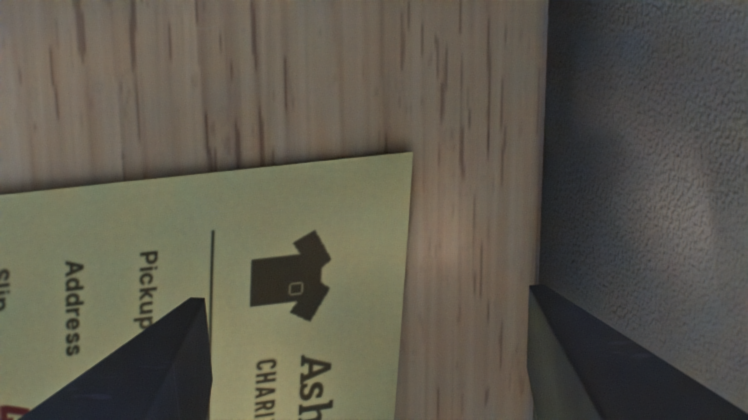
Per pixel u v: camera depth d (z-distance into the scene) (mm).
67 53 253
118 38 255
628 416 144
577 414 153
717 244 279
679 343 295
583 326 162
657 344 302
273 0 264
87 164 261
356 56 273
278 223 277
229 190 271
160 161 266
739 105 267
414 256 292
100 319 270
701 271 285
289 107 272
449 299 298
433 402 305
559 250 329
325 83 273
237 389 285
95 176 262
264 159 273
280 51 267
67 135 257
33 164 257
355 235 283
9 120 253
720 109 272
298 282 282
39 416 147
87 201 261
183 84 262
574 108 315
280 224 277
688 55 278
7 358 266
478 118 287
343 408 295
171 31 258
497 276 301
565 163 321
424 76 280
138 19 255
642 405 145
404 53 277
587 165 314
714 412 143
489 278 300
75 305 267
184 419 164
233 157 271
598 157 310
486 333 305
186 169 268
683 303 292
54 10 249
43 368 269
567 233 325
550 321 164
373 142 280
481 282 300
